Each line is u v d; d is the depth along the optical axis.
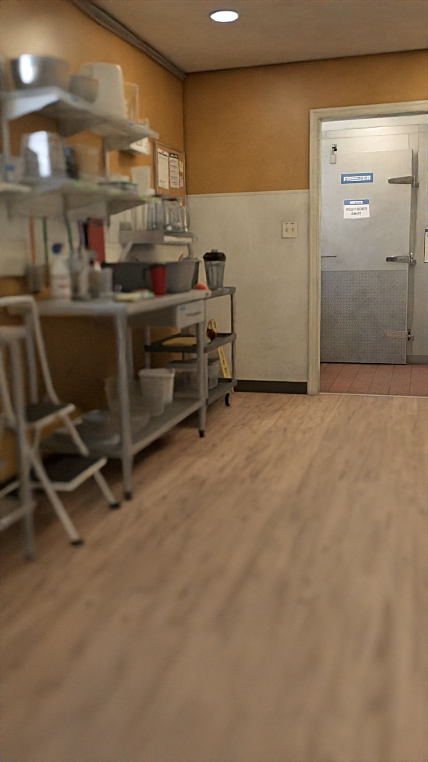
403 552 2.486
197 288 4.308
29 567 2.425
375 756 1.485
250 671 1.796
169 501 3.048
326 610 2.094
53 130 3.383
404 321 6.470
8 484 3.103
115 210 3.969
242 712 1.636
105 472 3.475
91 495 3.144
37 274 3.163
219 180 5.194
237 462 3.599
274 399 5.134
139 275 3.638
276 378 5.340
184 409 3.795
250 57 4.752
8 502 2.443
